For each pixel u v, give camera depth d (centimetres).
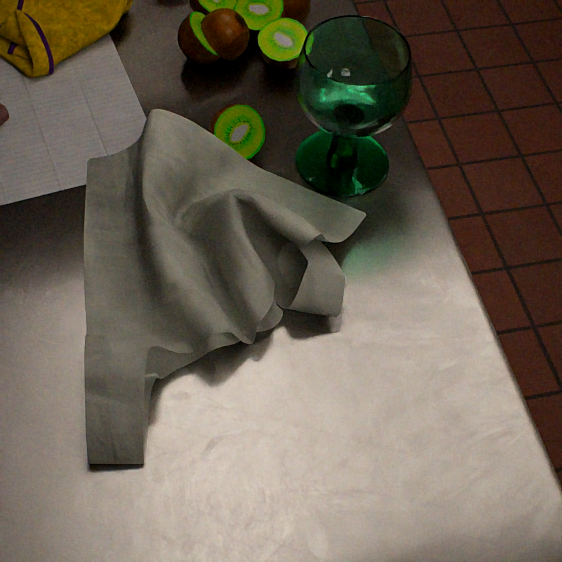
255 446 78.4
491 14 258.0
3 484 75.5
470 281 89.6
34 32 103.5
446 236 92.7
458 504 76.1
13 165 95.9
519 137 230.1
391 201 95.1
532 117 234.5
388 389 82.2
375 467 77.7
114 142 98.4
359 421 80.2
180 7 112.0
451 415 80.9
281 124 101.0
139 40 108.2
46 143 97.9
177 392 81.1
